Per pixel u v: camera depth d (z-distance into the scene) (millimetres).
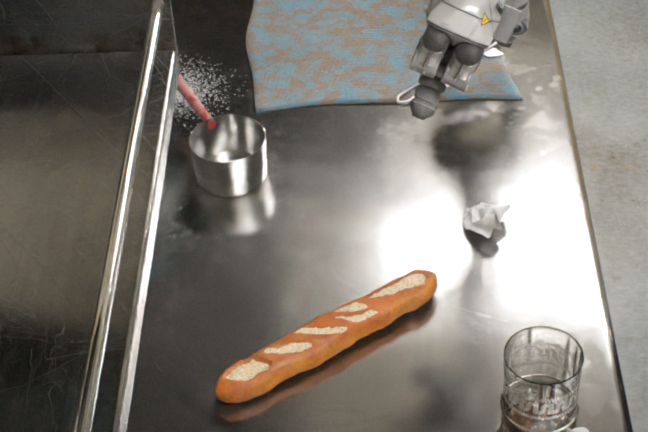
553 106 1626
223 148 1587
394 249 1461
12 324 750
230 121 1567
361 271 1439
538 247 1453
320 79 1685
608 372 1322
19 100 898
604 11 3410
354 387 1324
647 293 2699
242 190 1531
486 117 1617
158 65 919
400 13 1781
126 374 721
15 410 705
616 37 3328
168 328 1392
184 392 1329
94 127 874
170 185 1554
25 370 725
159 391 1331
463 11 1225
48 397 711
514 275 1424
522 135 1590
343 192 1532
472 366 1336
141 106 823
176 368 1352
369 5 1797
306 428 1290
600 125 3086
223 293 1425
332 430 1286
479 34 1230
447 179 1540
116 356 729
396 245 1466
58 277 775
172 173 1570
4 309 759
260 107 1648
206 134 1566
